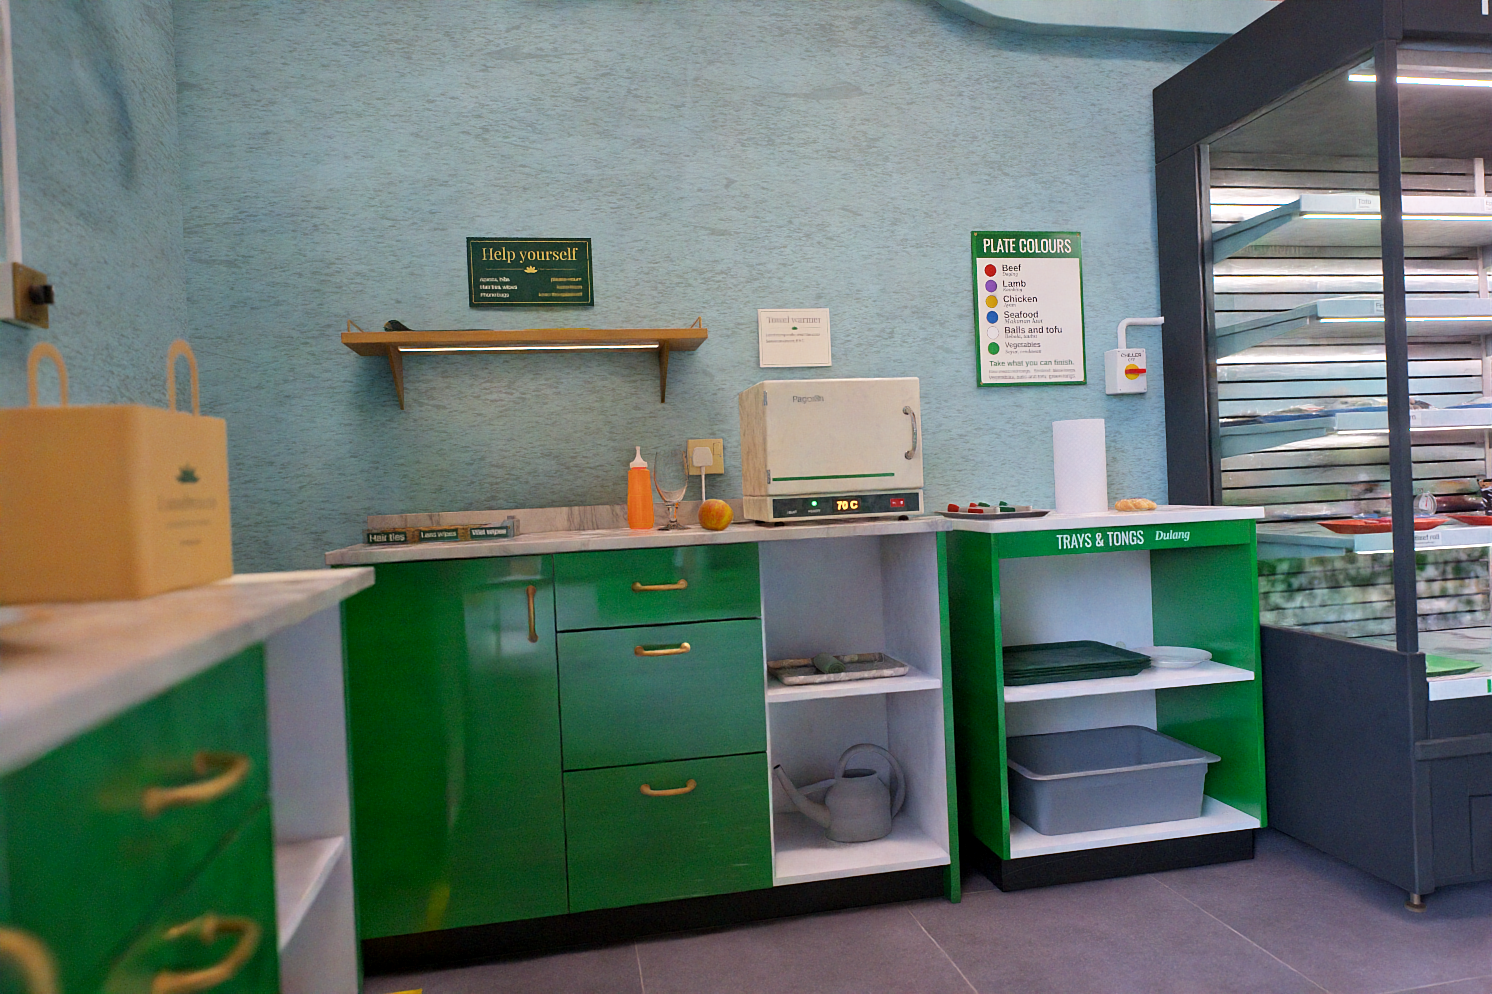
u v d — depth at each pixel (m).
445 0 2.351
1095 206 2.685
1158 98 2.656
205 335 2.248
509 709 1.960
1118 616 2.666
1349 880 2.199
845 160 2.546
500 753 1.957
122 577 1.063
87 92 1.798
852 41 2.550
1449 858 1.975
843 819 2.266
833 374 2.540
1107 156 2.692
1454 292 2.813
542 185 2.396
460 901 1.942
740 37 2.492
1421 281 2.714
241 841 0.865
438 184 2.348
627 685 2.006
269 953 0.929
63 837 0.564
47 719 0.511
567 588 1.982
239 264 2.262
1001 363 2.618
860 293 2.554
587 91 2.417
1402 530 1.948
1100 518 2.195
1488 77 2.135
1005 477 2.634
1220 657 2.414
